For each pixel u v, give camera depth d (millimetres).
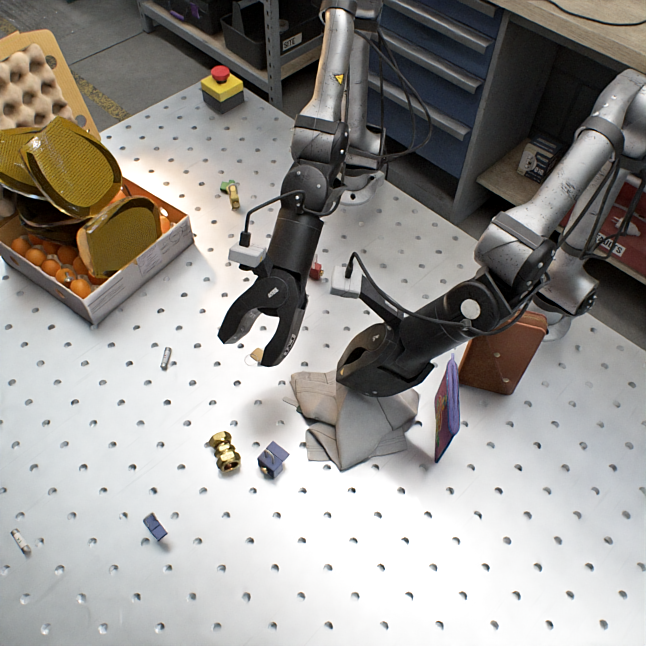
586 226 868
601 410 999
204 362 1031
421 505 902
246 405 987
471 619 815
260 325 1077
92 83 2644
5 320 1069
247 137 1367
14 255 1076
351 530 878
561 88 2035
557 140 2161
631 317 2001
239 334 872
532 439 967
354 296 767
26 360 1024
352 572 845
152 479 913
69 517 886
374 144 1160
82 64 2721
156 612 810
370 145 1159
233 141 1358
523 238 666
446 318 743
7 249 1077
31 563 841
